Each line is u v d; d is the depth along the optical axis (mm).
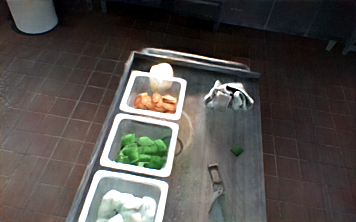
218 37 2638
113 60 2317
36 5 2244
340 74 2460
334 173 1826
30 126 1847
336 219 1633
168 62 1080
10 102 1955
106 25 2602
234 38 2651
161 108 892
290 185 1745
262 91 2240
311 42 2720
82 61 2276
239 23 2499
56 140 1798
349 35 2418
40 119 1888
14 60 2216
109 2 2847
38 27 2380
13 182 1604
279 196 1693
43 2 2275
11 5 2230
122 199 673
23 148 1743
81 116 1933
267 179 1755
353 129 2074
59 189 1601
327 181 1785
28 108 1936
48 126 1860
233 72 1067
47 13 2358
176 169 802
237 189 780
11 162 1679
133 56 1069
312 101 2220
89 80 2150
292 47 2643
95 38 2472
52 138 1805
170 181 778
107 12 2734
